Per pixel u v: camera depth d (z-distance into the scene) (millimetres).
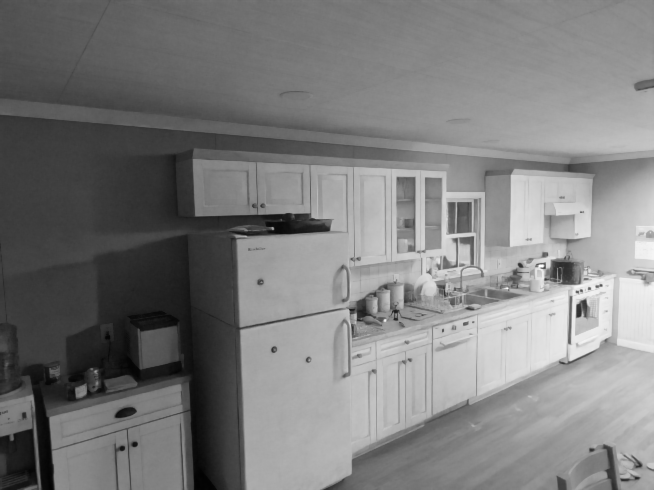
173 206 2854
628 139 4201
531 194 4876
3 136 2309
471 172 4702
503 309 4137
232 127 3021
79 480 2208
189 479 2543
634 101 2596
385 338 3186
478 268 4508
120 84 2049
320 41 1560
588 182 5668
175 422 2474
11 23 1364
